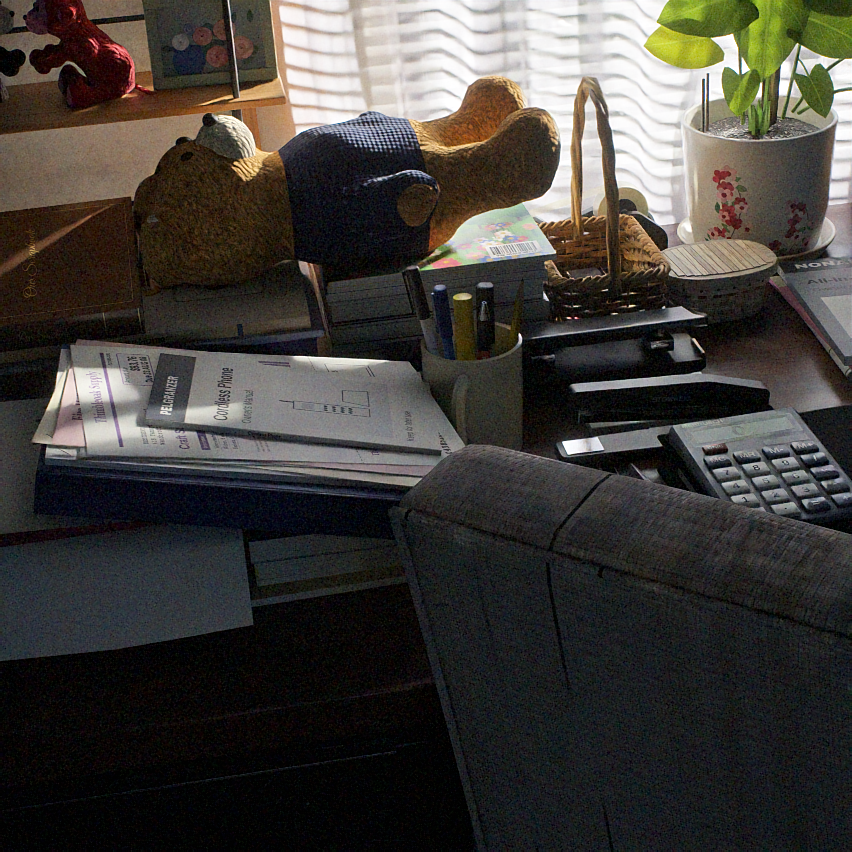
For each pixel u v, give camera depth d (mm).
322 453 1214
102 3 1700
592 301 1538
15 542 1184
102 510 1154
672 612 783
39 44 1709
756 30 1641
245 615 1150
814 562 770
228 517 1168
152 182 1483
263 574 1232
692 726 826
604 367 1500
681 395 1362
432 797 1198
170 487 1152
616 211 1507
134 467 1158
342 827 1198
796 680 763
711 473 1258
